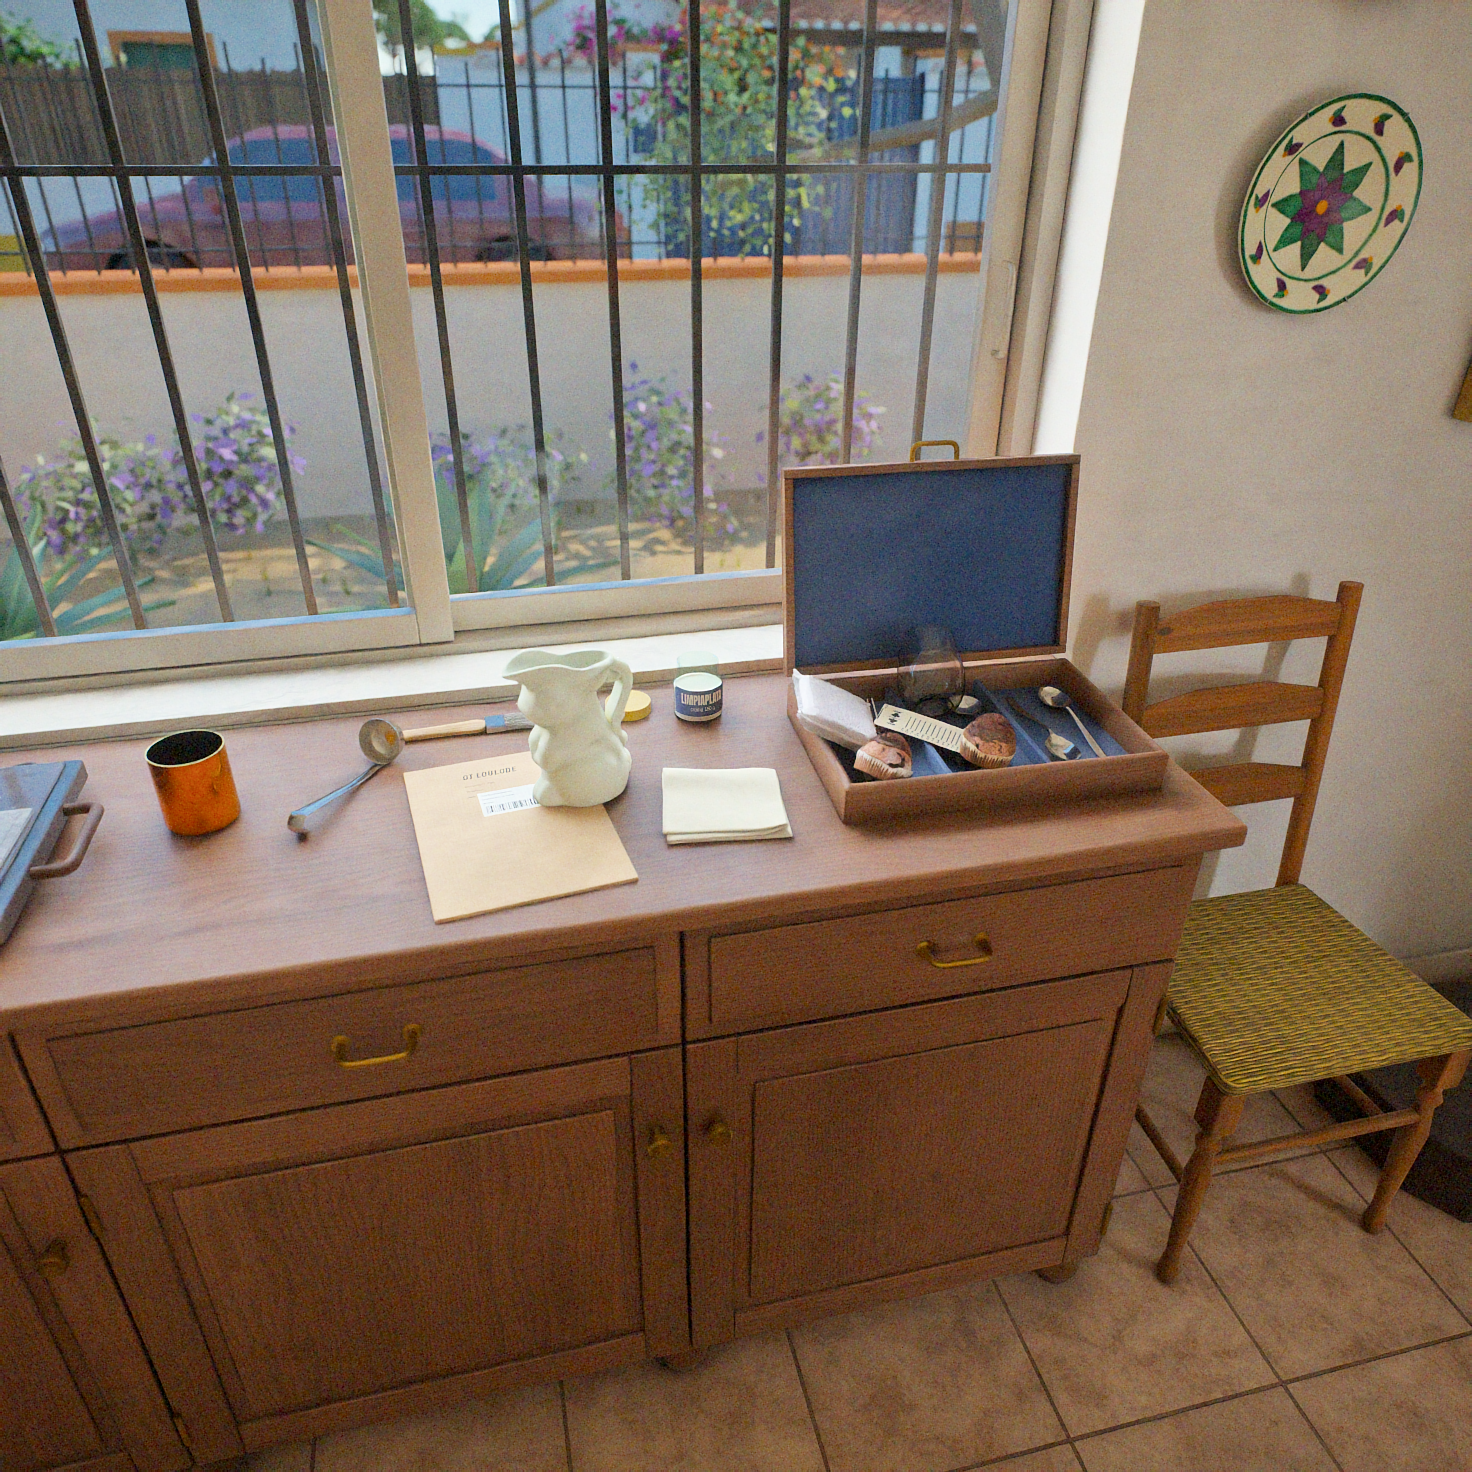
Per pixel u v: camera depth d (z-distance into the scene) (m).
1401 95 1.412
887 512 1.426
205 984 1.030
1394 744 1.983
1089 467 1.564
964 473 1.430
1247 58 1.344
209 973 1.037
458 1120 1.219
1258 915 1.814
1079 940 1.311
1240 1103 1.538
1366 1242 1.811
